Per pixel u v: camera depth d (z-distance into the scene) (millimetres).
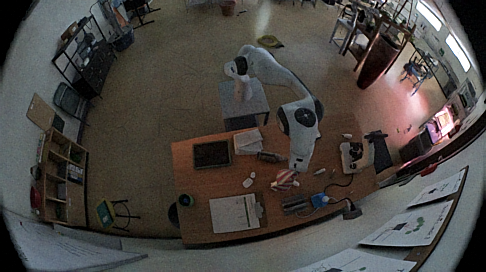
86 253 412
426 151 1313
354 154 992
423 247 106
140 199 1725
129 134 2060
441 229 91
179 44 2785
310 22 3154
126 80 2491
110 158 1923
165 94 2297
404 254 150
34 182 764
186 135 2035
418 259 92
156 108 2206
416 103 2304
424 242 115
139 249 851
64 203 1158
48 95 1157
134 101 2282
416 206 318
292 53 2607
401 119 2115
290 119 521
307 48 2687
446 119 1366
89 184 1758
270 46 2669
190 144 1167
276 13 3269
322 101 2209
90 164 1881
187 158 1129
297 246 607
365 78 2064
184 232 938
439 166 468
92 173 1827
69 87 1628
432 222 143
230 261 591
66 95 1582
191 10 3467
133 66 2634
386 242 241
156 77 2452
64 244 385
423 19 2245
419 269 72
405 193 563
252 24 3003
